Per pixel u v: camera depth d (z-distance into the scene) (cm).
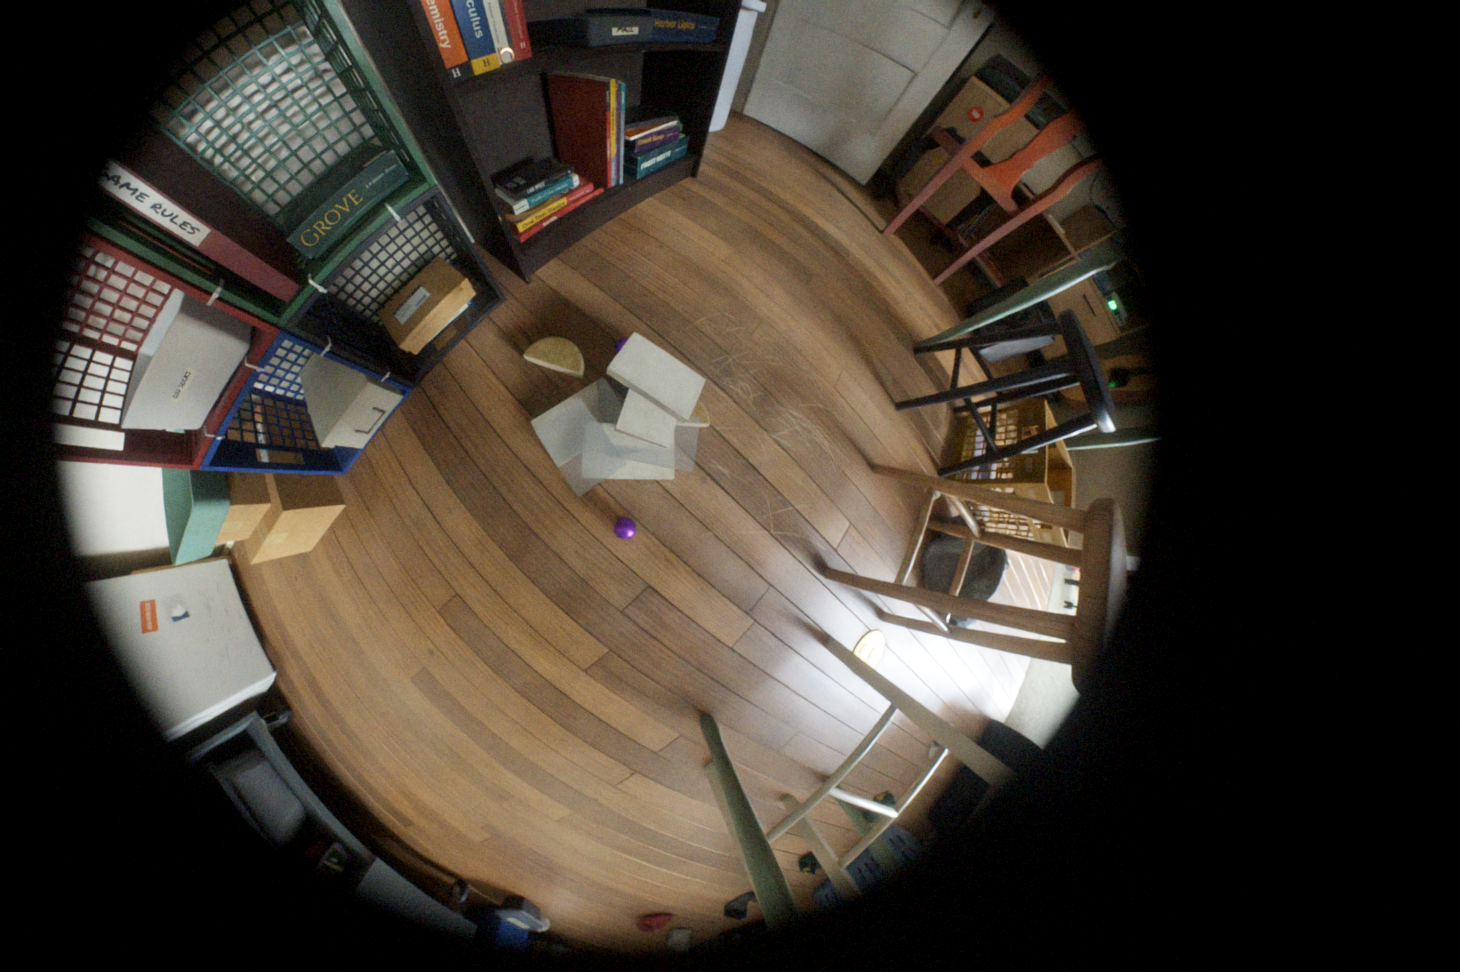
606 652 39.0
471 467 48.9
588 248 63.5
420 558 43.4
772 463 48.7
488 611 41.0
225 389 19.3
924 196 48.7
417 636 38.2
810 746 27.6
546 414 49.5
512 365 54.6
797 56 55.5
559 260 62.3
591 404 50.1
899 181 62.5
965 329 39.2
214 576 27.3
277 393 39.3
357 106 19.9
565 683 36.7
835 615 38.4
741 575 42.8
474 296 59.1
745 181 75.1
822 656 35.7
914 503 44.1
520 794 25.9
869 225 73.2
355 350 39.2
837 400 52.1
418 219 45.7
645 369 46.1
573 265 61.8
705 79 42.1
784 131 91.8
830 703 31.2
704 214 68.0
